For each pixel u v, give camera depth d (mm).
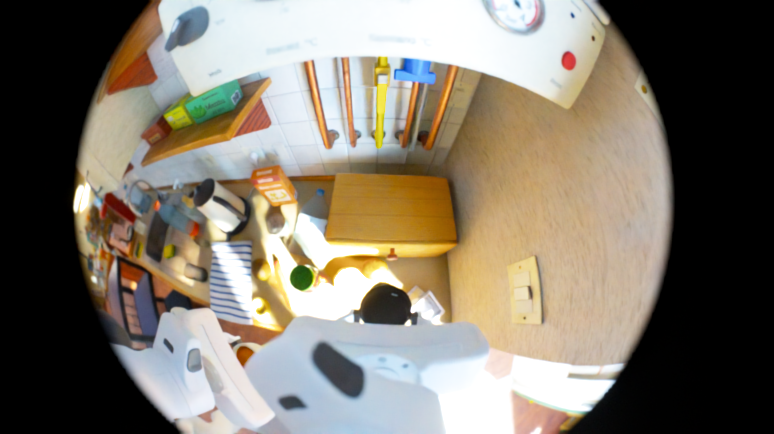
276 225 600
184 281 481
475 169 426
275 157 600
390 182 524
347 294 501
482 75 326
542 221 206
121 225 1279
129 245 435
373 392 54
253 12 56
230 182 714
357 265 582
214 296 477
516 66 88
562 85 83
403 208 486
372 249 488
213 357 116
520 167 259
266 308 477
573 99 89
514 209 280
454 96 389
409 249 480
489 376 895
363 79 371
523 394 586
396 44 92
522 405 563
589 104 88
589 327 68
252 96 288
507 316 250
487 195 374
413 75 190
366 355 106
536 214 221
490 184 361
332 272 569
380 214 477
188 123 255
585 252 115
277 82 352
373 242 442
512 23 57
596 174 102
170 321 75
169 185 699
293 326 146
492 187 354
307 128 500
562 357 87
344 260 589
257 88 305
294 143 551
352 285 516
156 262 485
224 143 506
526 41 65
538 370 584
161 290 1045
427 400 55
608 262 73
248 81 330
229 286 508
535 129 207
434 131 421
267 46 83
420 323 187
